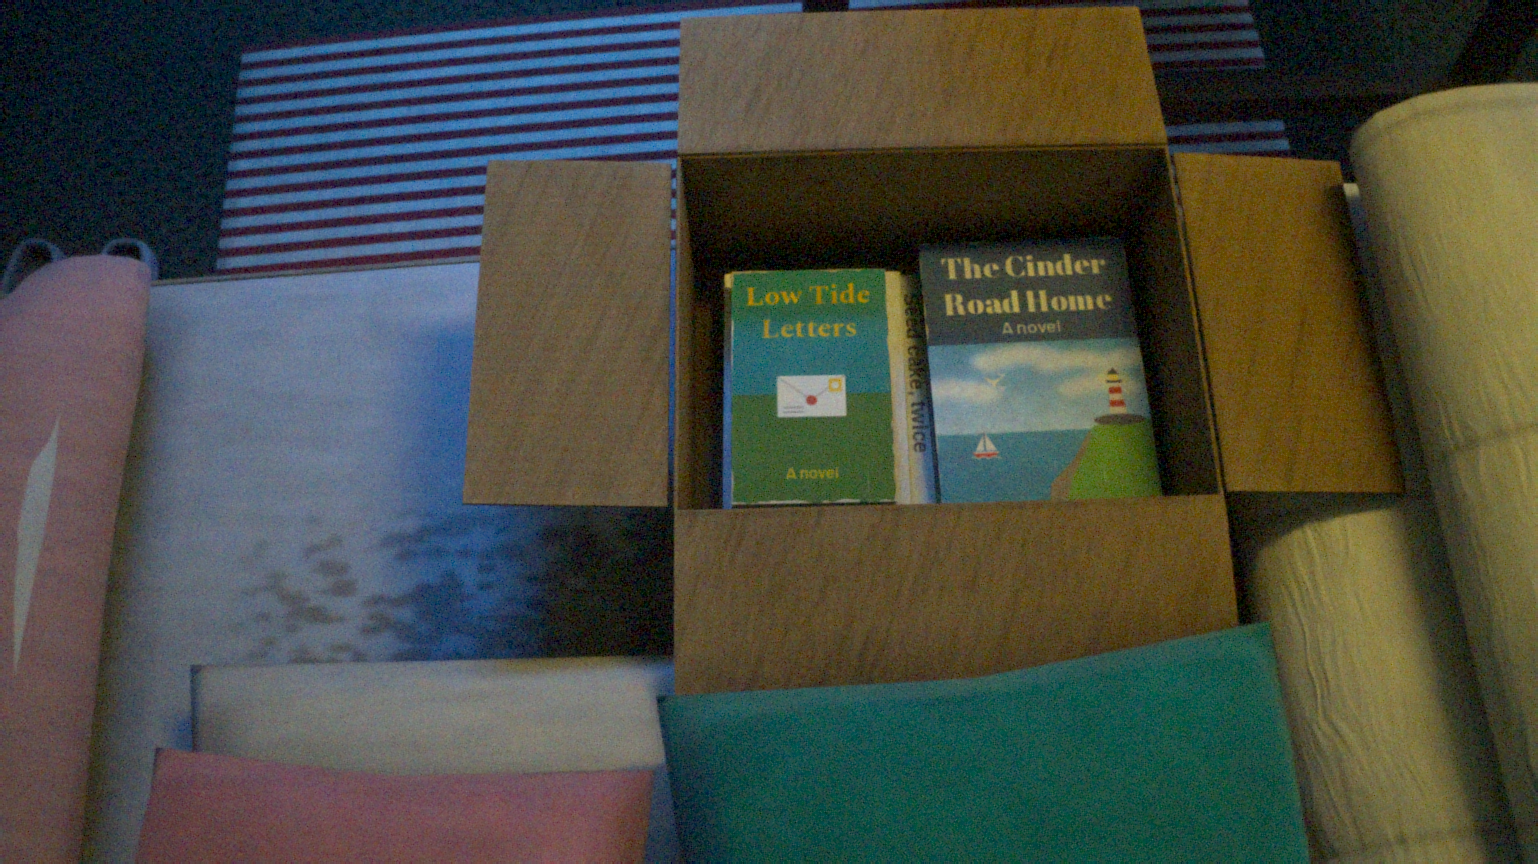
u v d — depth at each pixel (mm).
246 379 1130
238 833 754
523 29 2007
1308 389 935
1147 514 892
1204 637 838
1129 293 1069
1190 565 880
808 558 891
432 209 1892
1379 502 924
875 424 1021
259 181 1922
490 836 745
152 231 1903
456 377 1126
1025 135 1008
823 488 1003
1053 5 1990
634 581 1049
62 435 1003
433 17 2028
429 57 1994
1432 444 871
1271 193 996
